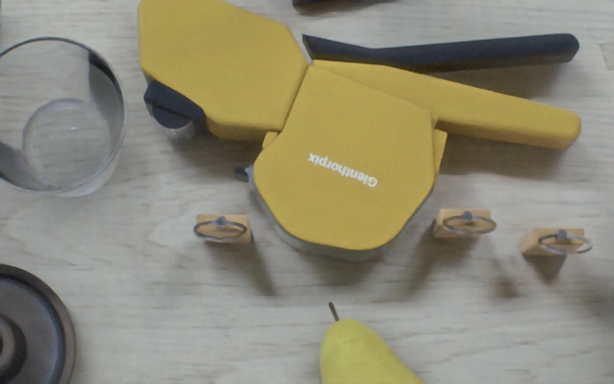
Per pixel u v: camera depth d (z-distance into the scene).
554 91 0.887
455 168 0.877
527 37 0.859
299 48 0.848
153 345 0.854
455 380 0.854
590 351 0.858
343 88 0.841
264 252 0.865
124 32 0.888
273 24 0.848
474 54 0.856
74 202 0.868
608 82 0.889
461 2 0.896
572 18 0.896
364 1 0.895
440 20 0.894
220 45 0.844
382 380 0.796
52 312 0.844
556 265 0.867
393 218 0.828
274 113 0.838
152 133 0.877
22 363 0.839
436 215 0.840
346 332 0.824
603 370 0.856
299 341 0.856
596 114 0.885
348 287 0.862
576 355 0.858
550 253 0.857
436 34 0.892
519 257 0.868
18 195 0.868
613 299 0.864
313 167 0.832
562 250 0.789
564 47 0.858
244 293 0.861
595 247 0.870
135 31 0.889
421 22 0.893
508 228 0.871
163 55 0.843
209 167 0.874
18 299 0.846
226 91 0.840
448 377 0.854
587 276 0.866
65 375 0.833
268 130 0.840
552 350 0.858
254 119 0.837
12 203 0.868
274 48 0.845
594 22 0.895
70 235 0.865
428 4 0.895
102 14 0.890
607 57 0.892
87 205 0.868
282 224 0.826
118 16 0.890
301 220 0.827
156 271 0.862
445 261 0.866
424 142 0.836
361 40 0.890
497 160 0.878
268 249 0.866
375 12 0.894
